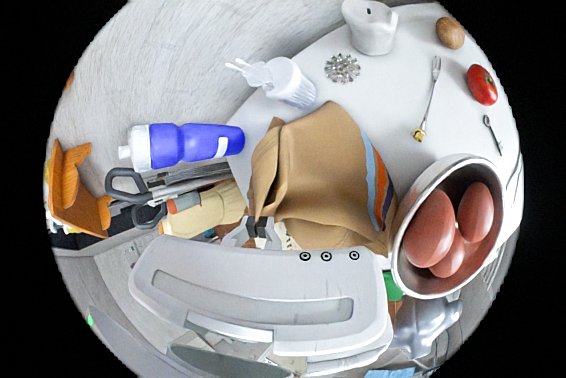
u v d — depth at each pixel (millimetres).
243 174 324
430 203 83
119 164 272
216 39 161
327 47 159
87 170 145
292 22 175
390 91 137
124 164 294
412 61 97
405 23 63
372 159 153
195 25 106
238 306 63
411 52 90
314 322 54
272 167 165
